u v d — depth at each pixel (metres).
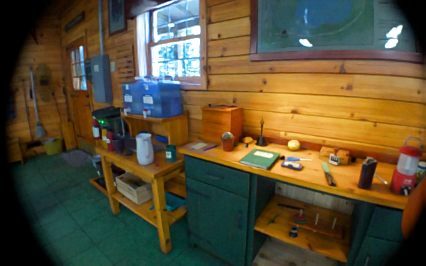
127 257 1.330
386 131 0.953
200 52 1.508
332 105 1.089
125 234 1.561
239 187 1.046
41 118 3.234
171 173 1.353
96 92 2.500
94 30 2.447
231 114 1.214
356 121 1.033
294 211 1.195
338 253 0.850
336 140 1.114
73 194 2.097
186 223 1.733
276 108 1.283
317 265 1.155
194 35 1.649
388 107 0.926
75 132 3.661
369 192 0.704
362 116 1.010
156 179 1.225
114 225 1.659
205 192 1.205
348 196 0.732
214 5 1.376
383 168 0.906
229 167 1.070
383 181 0.768
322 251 0.874
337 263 1.146
